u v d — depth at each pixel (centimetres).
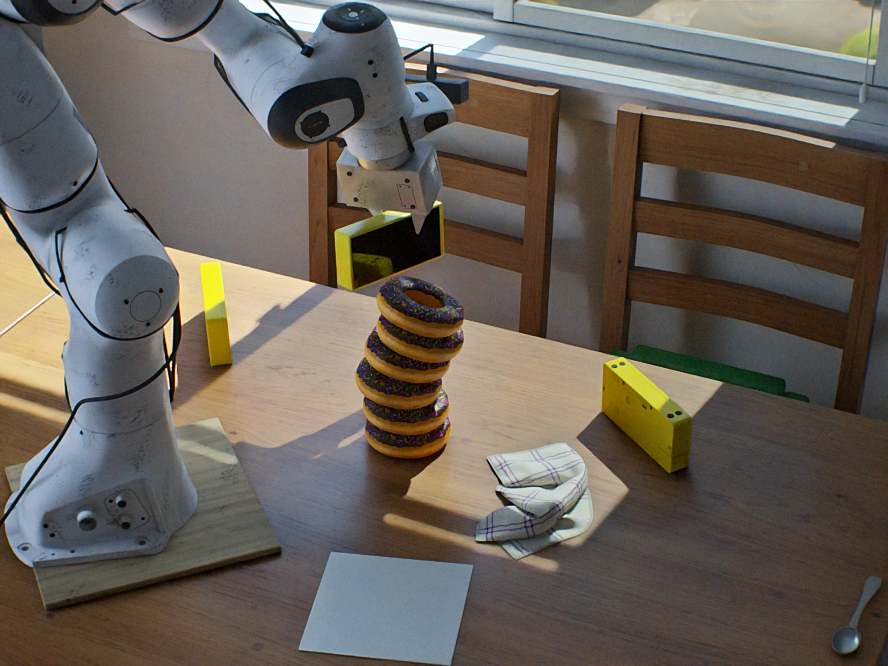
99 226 160.8
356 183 191.2
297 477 190.4
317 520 183.5
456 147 254.4
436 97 187.3
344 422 199.7
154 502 176.5
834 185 220.0
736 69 234.4
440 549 178.7
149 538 178.1
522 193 242.7
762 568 174.4
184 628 168.4
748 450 192.8
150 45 272.3
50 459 177.4
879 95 226.0
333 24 174.1
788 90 229.8
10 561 177.9
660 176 240.2
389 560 177.0
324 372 209.3
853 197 219.2
